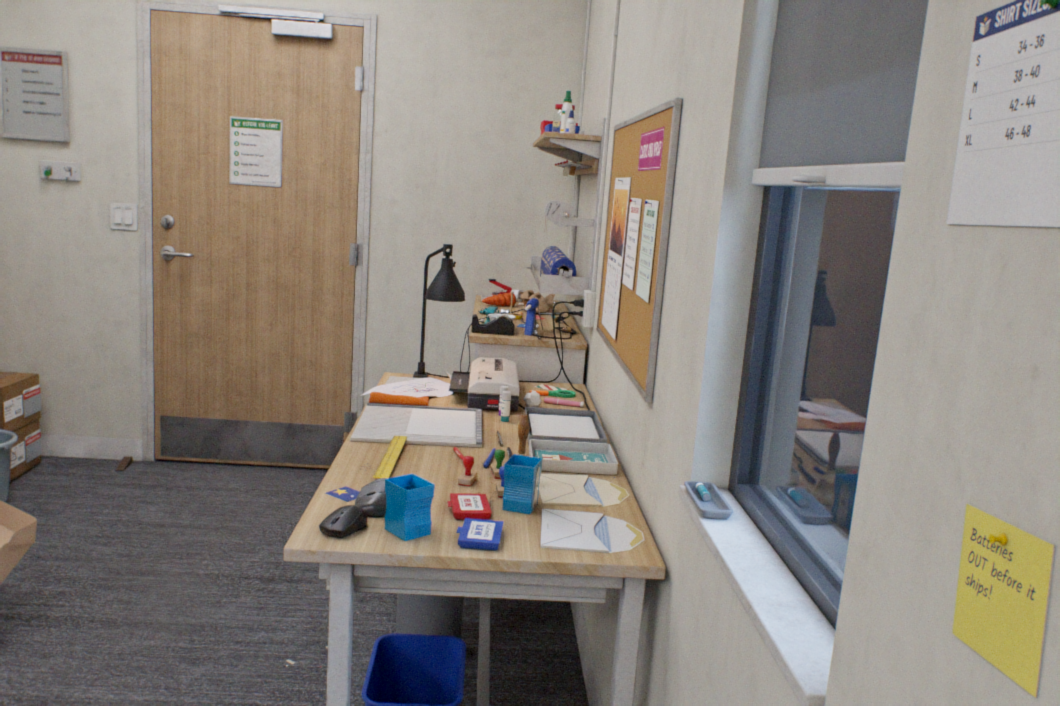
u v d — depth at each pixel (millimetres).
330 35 3770
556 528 1707
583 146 2935
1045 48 586
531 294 3727
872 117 960
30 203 3908
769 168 1288
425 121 3907
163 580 2986
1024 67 609
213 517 3544
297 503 3756
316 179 3927
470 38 3848
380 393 2506
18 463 3801
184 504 3656
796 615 1046
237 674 2469
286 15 3762
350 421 4128
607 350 2586
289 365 4083
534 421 2433
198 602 2855
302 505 3737
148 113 3843
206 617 2765
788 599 1087
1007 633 588
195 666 2493
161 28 3781
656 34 2090
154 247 3956
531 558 1573
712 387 1457
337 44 3821
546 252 3553
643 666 1783
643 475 1910
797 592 1108
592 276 3009
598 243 2928
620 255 2331
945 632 667
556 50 3872
